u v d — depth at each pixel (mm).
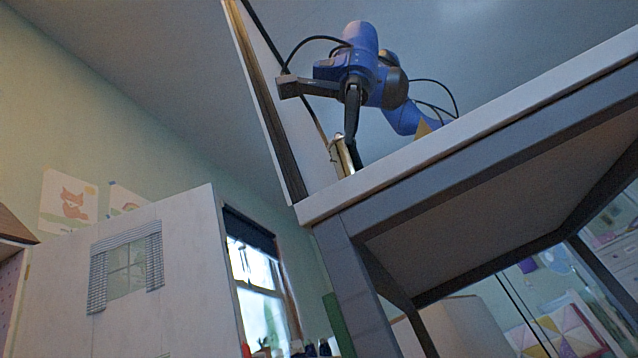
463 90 3100
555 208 772
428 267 783
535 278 3286
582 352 2123
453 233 628
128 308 582
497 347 1749
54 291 615
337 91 614
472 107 3381
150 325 561
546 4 2602
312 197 388
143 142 1878
